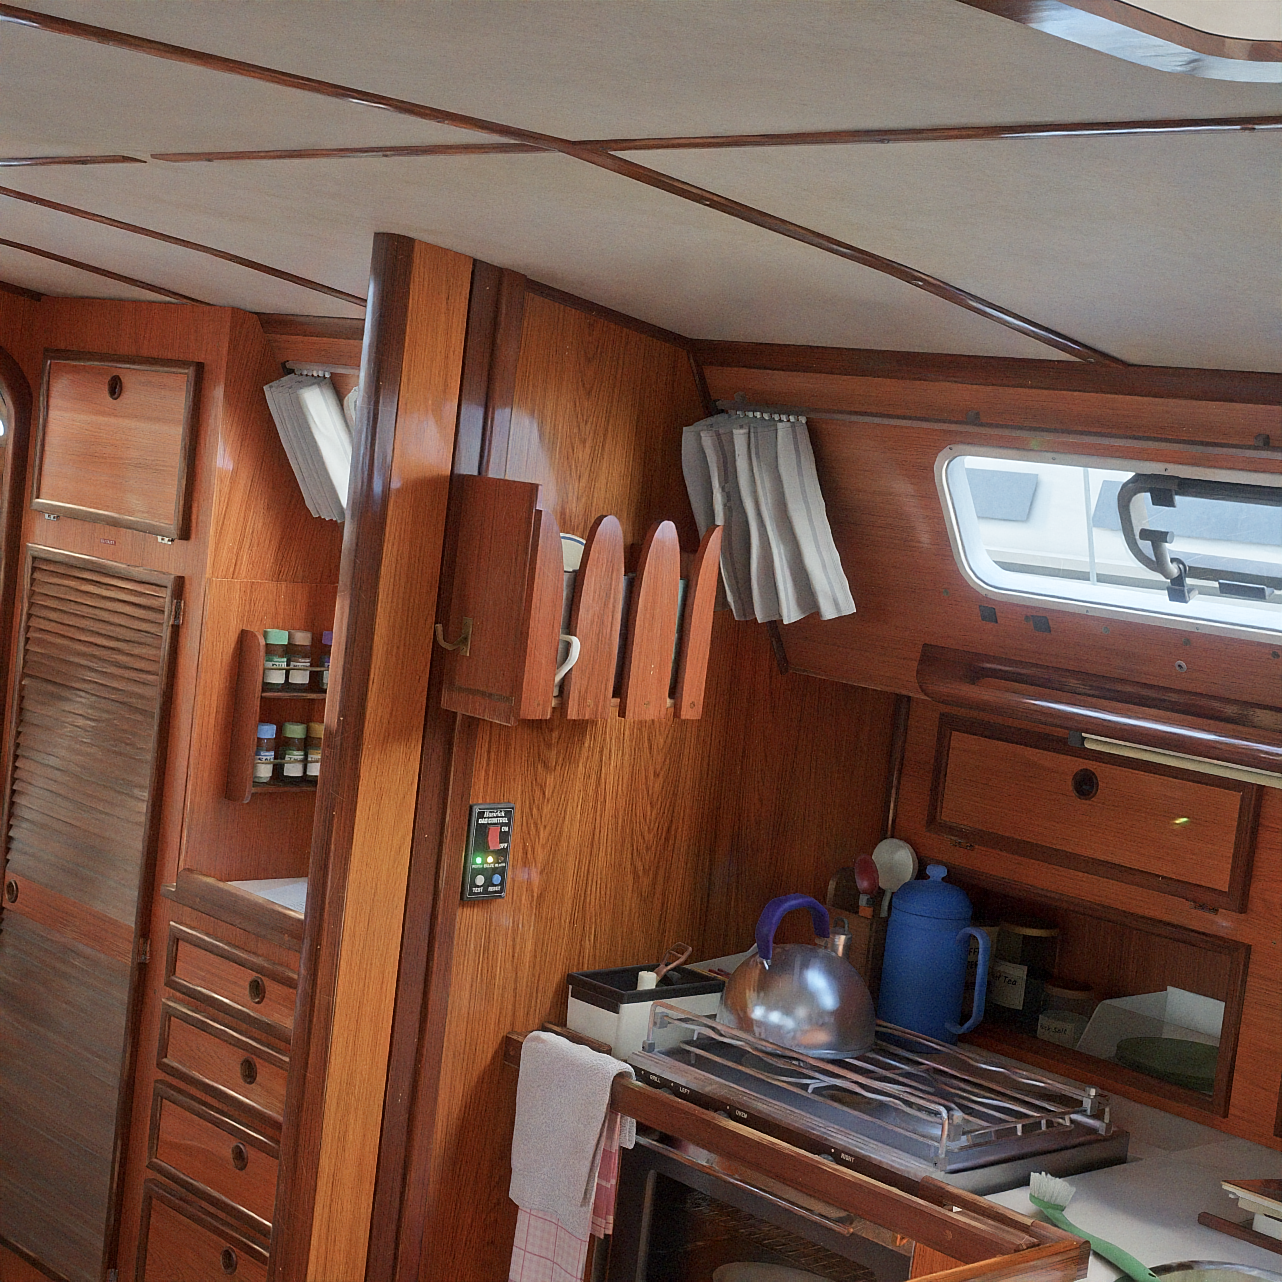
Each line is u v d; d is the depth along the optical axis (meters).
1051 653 2.816
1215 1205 2.665
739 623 3.138
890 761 3.393
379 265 2.646
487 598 2.723
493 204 2.309
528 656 2.670
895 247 2.123
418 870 2.798
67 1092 4.020
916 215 1.951
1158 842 3.050
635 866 3.067
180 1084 3.731
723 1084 2.797
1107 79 1.355
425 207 2.411
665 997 2.969
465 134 1.940
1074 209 1.807
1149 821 3.061
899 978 3.212
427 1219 2.901
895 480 2.856
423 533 2.727
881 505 2.899
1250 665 2.592
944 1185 2.487
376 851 2.747
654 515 2.998
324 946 2.713
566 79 1.584
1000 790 3.245
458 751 2.802
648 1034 2.908
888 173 1.802
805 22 1.286
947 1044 2.959
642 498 2.979
